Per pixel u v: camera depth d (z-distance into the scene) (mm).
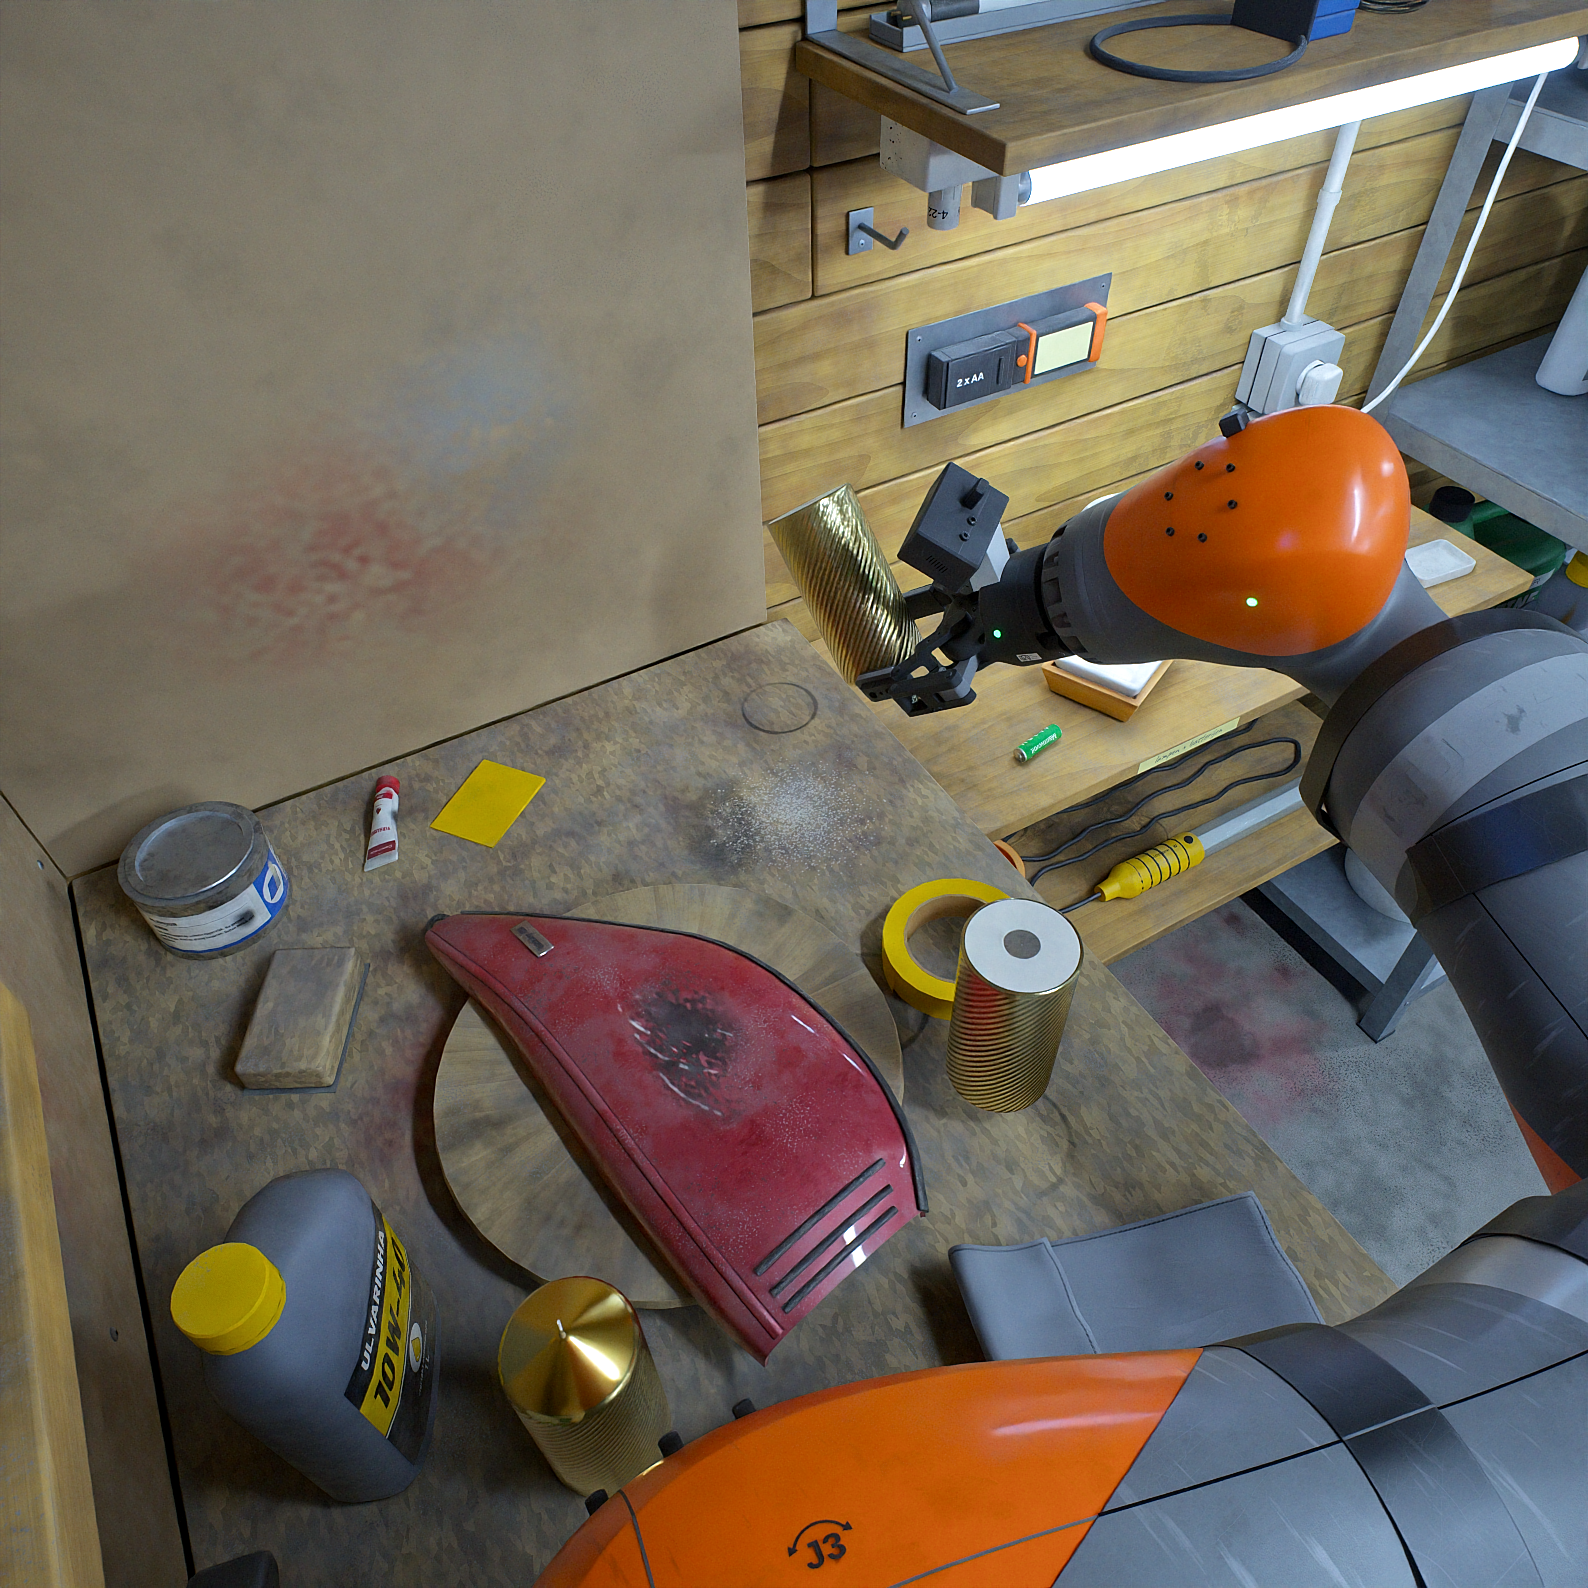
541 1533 600
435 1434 633
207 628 833
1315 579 586
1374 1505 249
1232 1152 735
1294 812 1439
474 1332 669
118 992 834
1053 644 741
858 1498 240
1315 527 575
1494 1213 1568
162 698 850
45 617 772
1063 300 1045
